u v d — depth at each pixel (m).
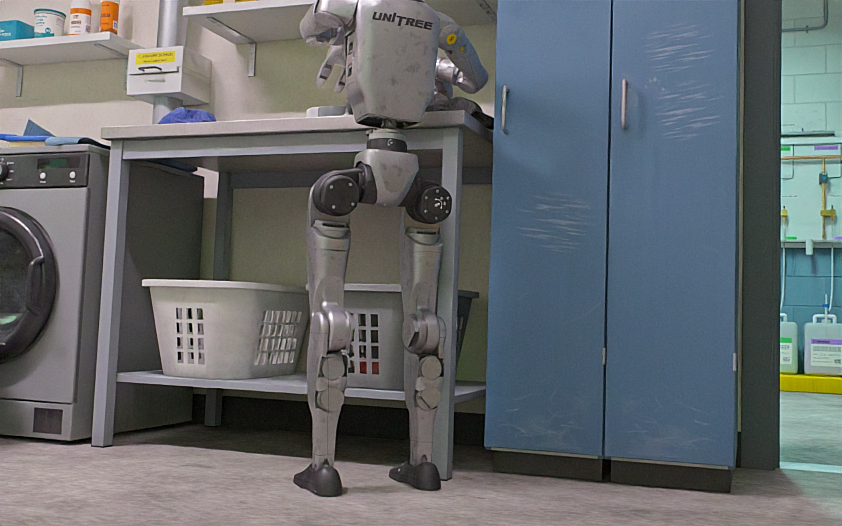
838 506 1.971
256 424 2.966
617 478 2.174
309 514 1.718
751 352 2.476
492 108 2.796
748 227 2.507
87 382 2.510
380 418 2.824
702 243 2.100
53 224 2.526
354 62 2.012
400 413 2.804
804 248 6.009
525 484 2.109
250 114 3.081
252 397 2.984
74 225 2.502
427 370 2.038
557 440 2.170
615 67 2.203
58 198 2.528
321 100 2.995
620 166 2.178
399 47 2.012
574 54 2.240
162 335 2.485
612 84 2.202
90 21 3.225
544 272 2.217
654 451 2.094
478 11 2.710
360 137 2.273
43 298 2.467
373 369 2.427
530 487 2.073
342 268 1.998
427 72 2.045
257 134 2.372
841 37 6.047
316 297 1.989
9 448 2.379
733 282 2.070
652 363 2.113
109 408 2.465
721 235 2.087
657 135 2.155
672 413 2.089
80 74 3.336
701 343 2.081
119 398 2.638
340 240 1.991
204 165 2.910
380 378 2.270
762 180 2.506
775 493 2.101
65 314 2.485
